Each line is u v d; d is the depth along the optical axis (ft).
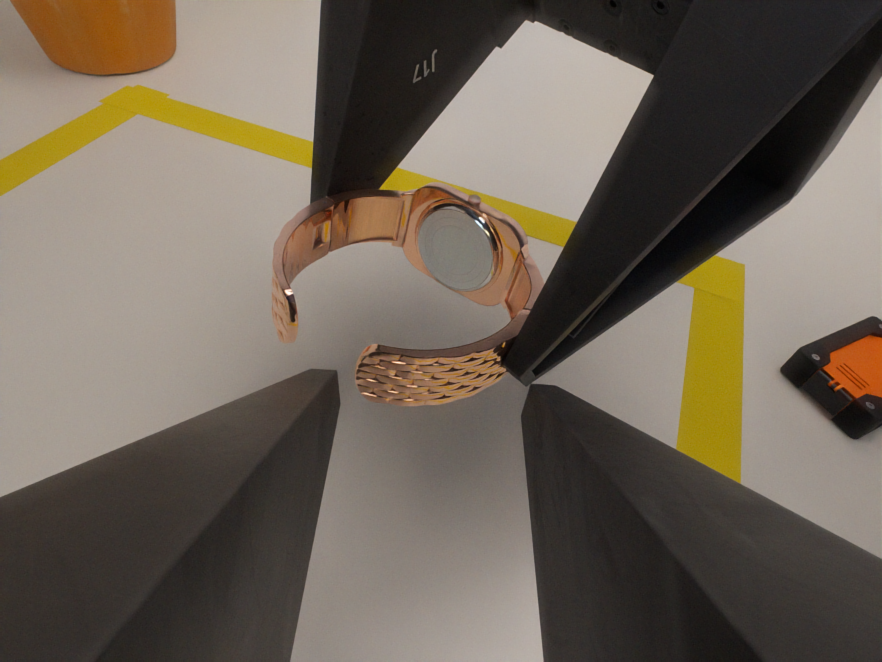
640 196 0.312
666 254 0.417
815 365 0.827
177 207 1.000
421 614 0.599
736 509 0.180
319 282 0.912
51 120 1.140
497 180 1.161
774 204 0.403
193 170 1.078
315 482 0.300
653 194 0.308
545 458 0.299
